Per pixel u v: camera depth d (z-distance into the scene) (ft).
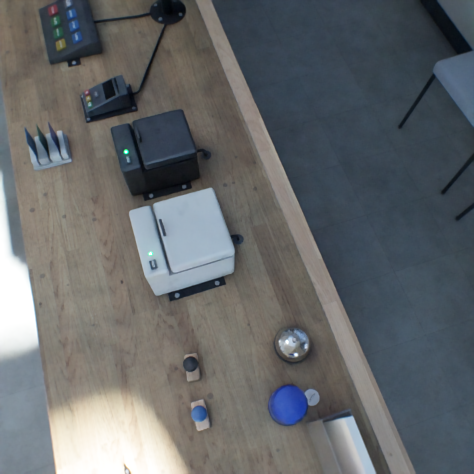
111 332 3.437
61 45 4.510
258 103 8.101
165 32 4.744
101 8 4.881
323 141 7.774
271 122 7.929
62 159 4.030
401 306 6.582
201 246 3.206
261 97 8.158
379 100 8.160
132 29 4.756
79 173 4.017
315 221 7.137
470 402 6.047
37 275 3.619
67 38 4.548
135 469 3.057
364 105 8.109
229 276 3.634
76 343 3.400
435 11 8.887
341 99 8.160
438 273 6.799
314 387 3.289
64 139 4.075
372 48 8.686
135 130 3.611
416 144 7.770
